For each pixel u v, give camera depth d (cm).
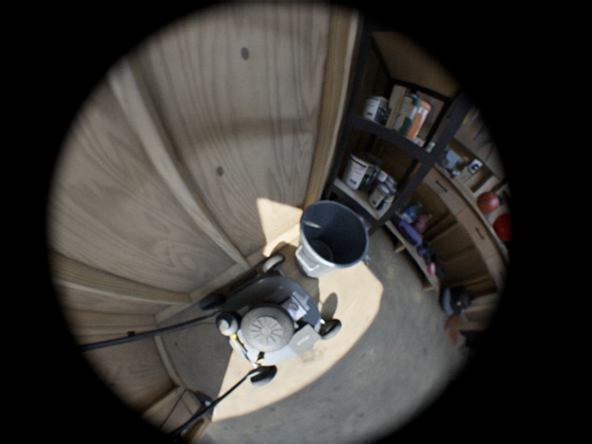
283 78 15.2
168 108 8.7
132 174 11.5
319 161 49.9
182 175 19.3
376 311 57.6
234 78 11.1
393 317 50.3
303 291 60.8
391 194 39.5
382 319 52.3
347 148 62.0
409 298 55.0
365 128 26.3
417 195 70.2
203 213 28.3
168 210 25.8
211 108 14.9
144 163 12.7
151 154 9.8
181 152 18.5
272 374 30.8
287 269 83.0
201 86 9.2
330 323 50.9
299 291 60.3
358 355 39.7
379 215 47.2
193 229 38.0
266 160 38.5
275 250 87.4
